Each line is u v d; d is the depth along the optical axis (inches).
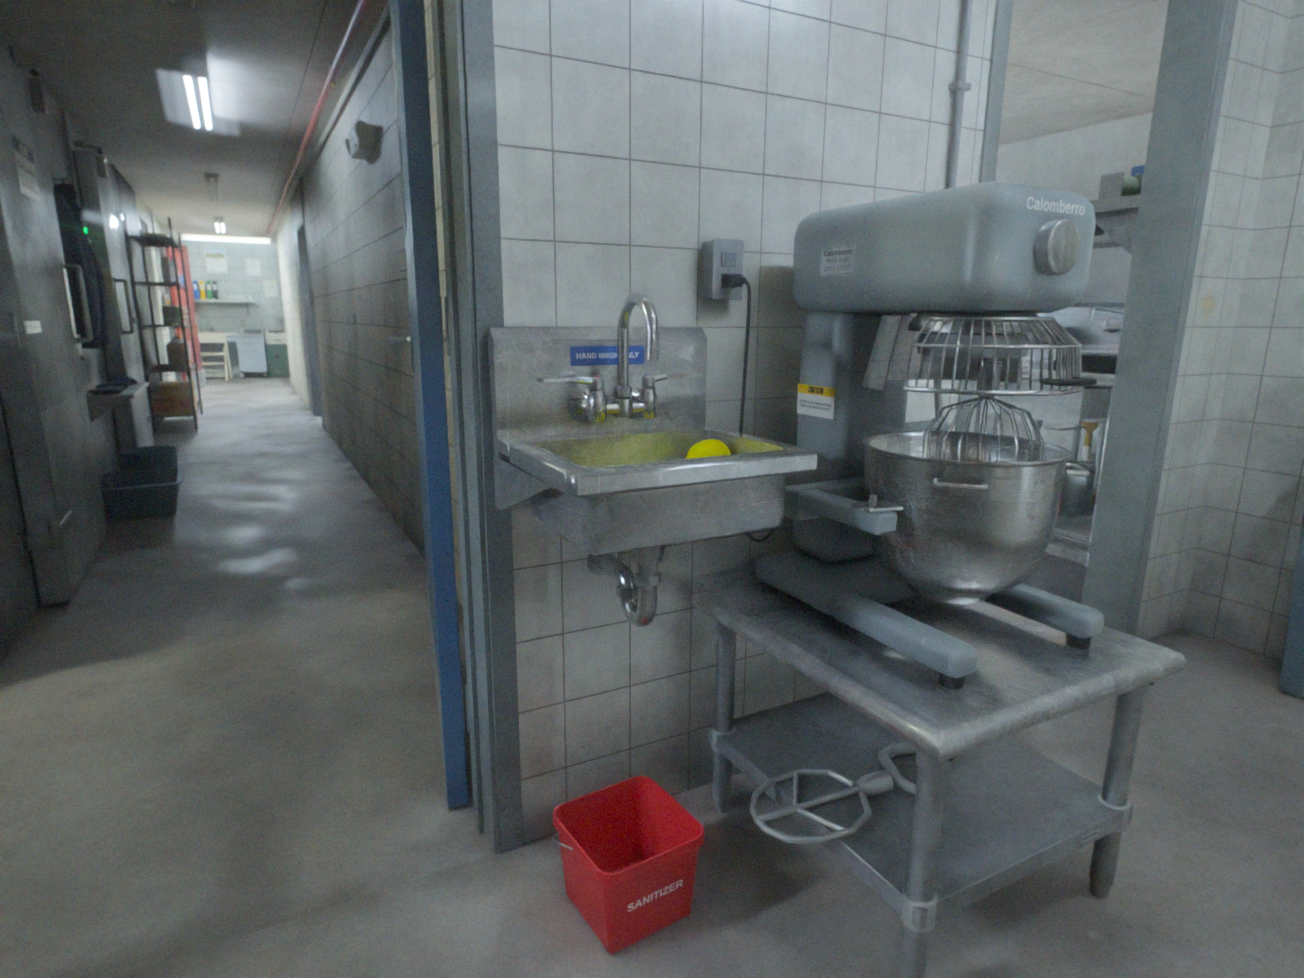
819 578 57.12
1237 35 85.16
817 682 49.64
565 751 62.24
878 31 62.43
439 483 59.74
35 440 106.33
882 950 51.93
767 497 48.77
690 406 59.36
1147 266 92.46
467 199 49.76
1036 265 44.73
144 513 160.13
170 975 49.60
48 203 126.62
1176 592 103.80
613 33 52.22
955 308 46.42
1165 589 102.26
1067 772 58.93
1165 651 51.87
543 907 55.51
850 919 54.59
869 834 51.71
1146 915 55.13
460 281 52.48
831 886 57.74
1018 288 44.65
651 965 50.61
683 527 46.17
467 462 55.84
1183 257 88.88
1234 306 96.15
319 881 57.87
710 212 58.52
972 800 55.43
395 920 54.23
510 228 51.60
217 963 50.54
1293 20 88.88
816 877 58.66
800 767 59.35
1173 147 88.64
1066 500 129.63
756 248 61.12
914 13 63.76
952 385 45.48
